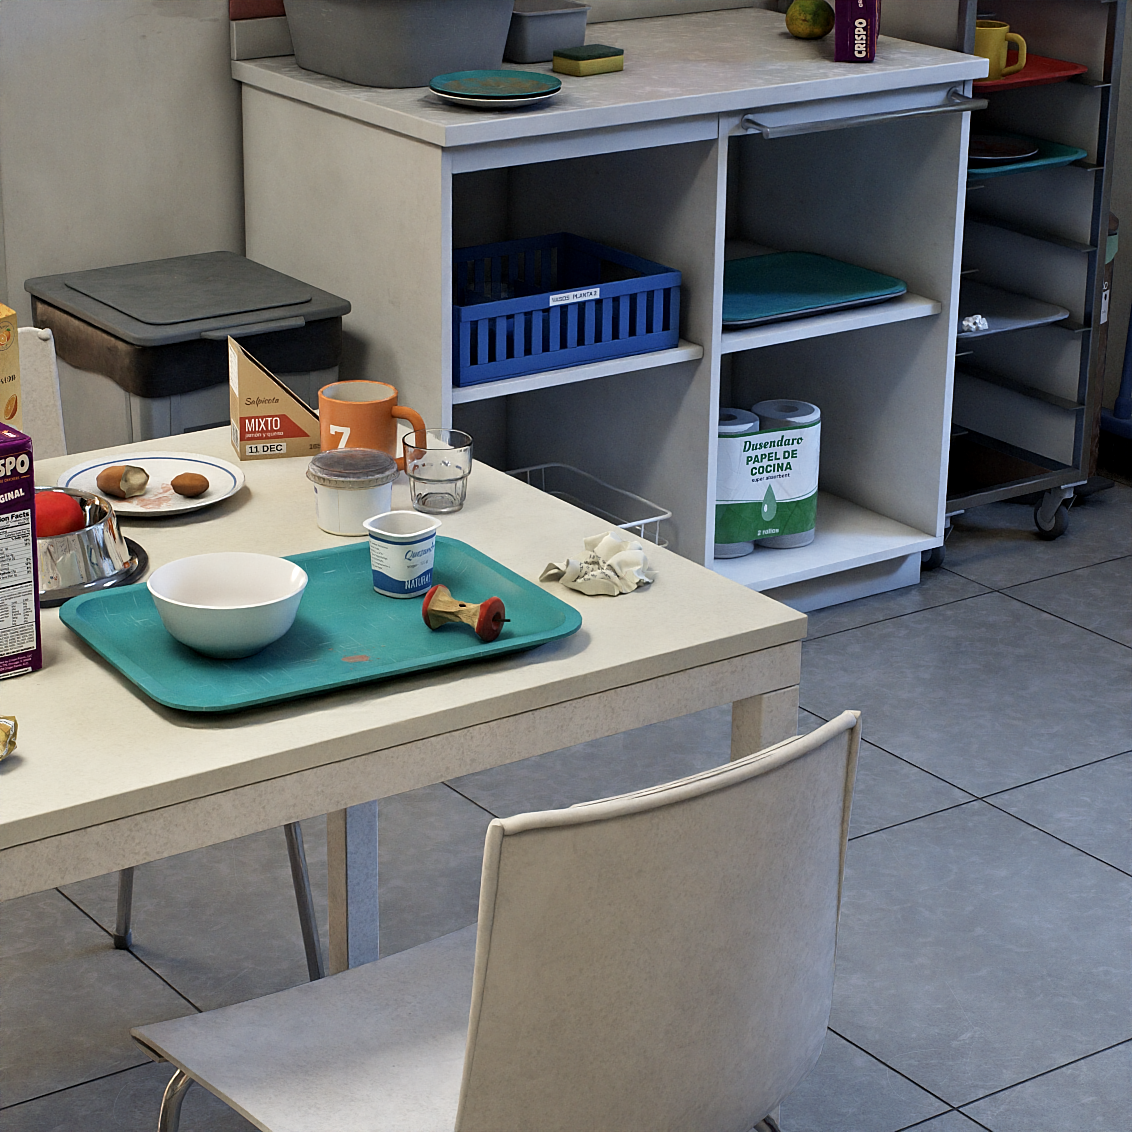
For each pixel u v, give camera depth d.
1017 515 5.148
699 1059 2.213
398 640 2.520
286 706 2.387
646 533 4.501
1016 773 4.078
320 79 4.205
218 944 3.556
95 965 3.500
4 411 2.812
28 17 4.141
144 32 4.257
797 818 2.199
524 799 3.973
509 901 2.055
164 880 3.722
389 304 4.122
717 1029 2.214
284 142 4.285
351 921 3.370
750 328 4.439
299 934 3.584
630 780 4.038
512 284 4.480
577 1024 2.123
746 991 2.222
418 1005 2.528
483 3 4.159
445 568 2.691
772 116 4.261
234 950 3.542
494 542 2.778
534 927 2.072
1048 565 4.901
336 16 4.148
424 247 4.014
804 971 2.279
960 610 4.692
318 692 2.398
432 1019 2.509
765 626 2.576
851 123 4.266
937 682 4.397
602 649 2.517
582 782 4.029
